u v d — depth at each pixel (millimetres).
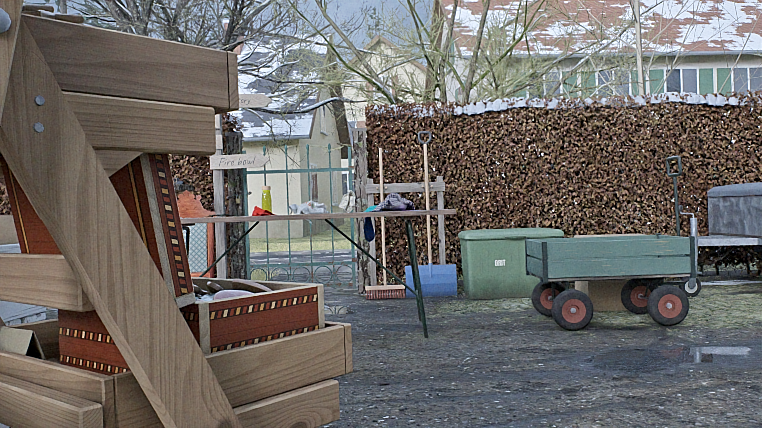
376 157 6429
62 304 511
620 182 6767
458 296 5957
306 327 696
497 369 3261
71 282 501
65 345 747
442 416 2559
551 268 4200
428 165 6522
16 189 702
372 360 3550
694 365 3203
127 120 526
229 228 6431
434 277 5968
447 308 5276
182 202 5093
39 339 821
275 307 664
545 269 4195
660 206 6433
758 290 5669
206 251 5229
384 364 3449
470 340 3988
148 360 513
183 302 583
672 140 6459
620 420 2439
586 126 6407
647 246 4201
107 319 500
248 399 621
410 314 5043
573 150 6680
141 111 535
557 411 2571
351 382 3112
